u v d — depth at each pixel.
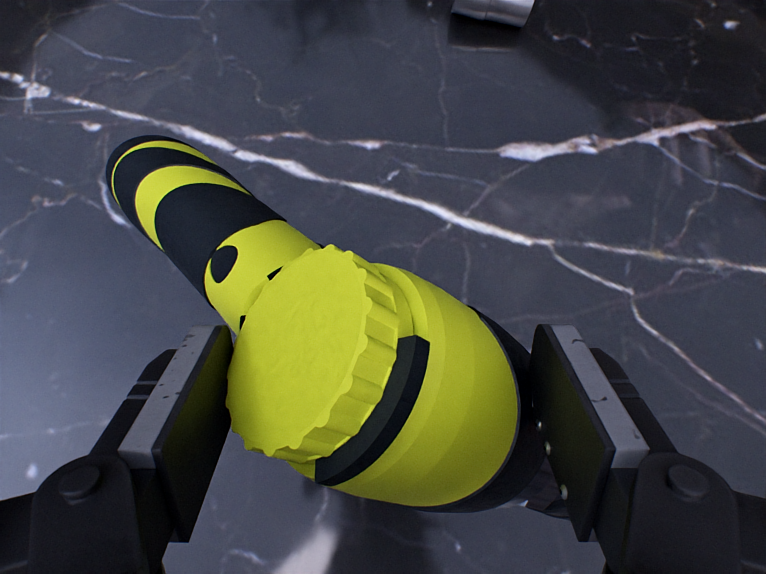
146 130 0.301
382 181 0.292
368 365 0.083
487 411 0.099
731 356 0.264
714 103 0.305
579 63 0.313
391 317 0.088
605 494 0.078
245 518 0.244
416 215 0.286
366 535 0.242
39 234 0.284
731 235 0.282
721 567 0.057
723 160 0.295
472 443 0.098
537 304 0.272
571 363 0.093
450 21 0.322
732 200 0.288
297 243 0.125
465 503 0.109
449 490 0.103
